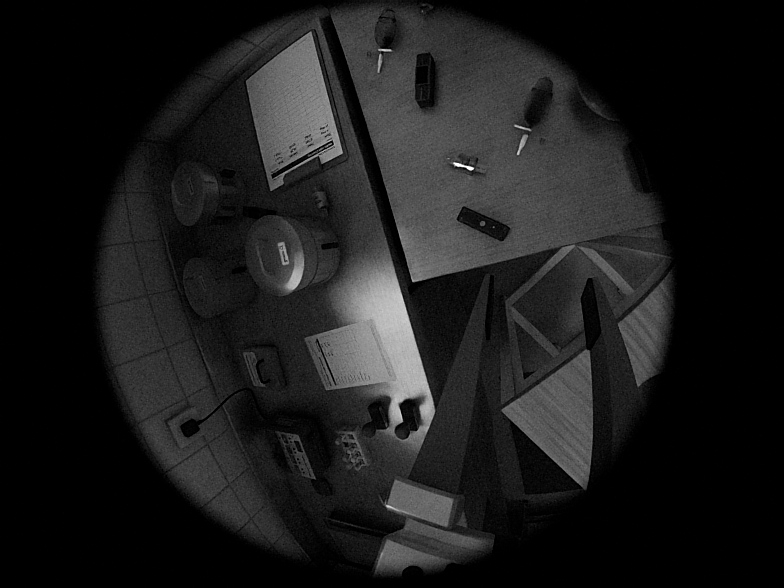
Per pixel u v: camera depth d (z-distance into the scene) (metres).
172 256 0.678
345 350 0.591
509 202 0.397
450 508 0.075
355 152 0.483
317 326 0.612
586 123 0.327
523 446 1.370
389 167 0.463
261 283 0.485
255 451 0.763
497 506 1.378
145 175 0.648
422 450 0.093
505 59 0.348
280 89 0.514
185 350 0.678
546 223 0.382
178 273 0.686
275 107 0.529
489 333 0.130
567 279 1.132
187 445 0.610
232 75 0.565
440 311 0.834
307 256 0.446
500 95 0.366
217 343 0.748
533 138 0.363
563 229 0.374
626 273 1.020
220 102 0.600
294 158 0.535
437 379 0.661
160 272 0.658
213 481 0.636
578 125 0.332
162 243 0.676
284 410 0.736
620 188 0.328
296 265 0.440
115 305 0.537
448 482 0.083
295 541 0.775
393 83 0.426
